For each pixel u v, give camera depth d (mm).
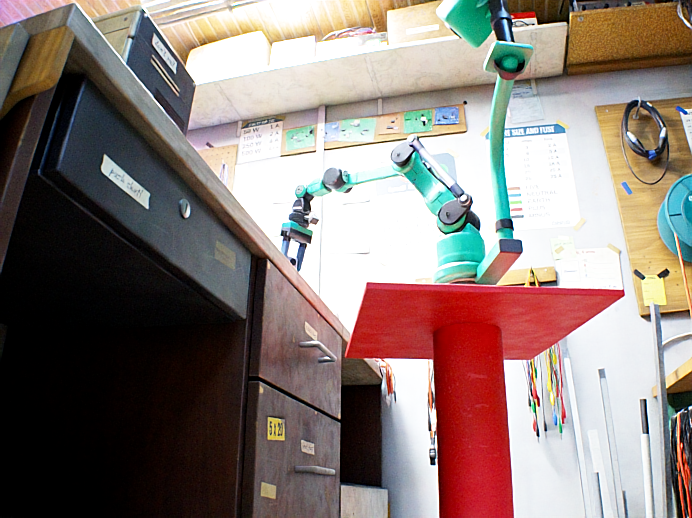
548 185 1914
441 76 2118
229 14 2177
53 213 503
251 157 2274
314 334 1057
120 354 839
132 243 571
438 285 793
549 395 1633
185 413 774
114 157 520
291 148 2229
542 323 931
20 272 640
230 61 2165
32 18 456
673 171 1803
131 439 776
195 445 750
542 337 1010
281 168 2218
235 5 1959
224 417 758
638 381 1582
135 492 741
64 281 665
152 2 1938
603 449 1530
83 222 520
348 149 2178
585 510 1350
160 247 591
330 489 1057
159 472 745
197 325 827
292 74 2115
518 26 1930
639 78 2003
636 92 1982
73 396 828
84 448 787
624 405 1565
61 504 758
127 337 848
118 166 526
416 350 1085
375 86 2172
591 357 1647
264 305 832
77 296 714
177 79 680
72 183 459
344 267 1974
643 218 1764
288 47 2214
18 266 623
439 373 924
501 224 881
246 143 2313
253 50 2152
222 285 731
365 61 2050
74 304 745
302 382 964
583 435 1561
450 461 849
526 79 2120
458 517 806
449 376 902
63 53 424
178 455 750
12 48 415
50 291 699
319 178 1332
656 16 1799
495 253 872
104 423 797
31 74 415
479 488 811
